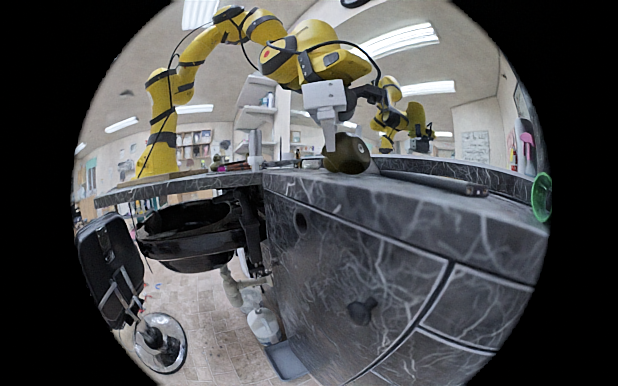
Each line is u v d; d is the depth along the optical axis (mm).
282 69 215
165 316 444
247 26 187
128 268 219
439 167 258
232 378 265
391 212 89
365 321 85
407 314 77
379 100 208
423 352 53
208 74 1265
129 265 232
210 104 2277
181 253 250
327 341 182
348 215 122
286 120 947
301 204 189
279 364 435
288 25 724
